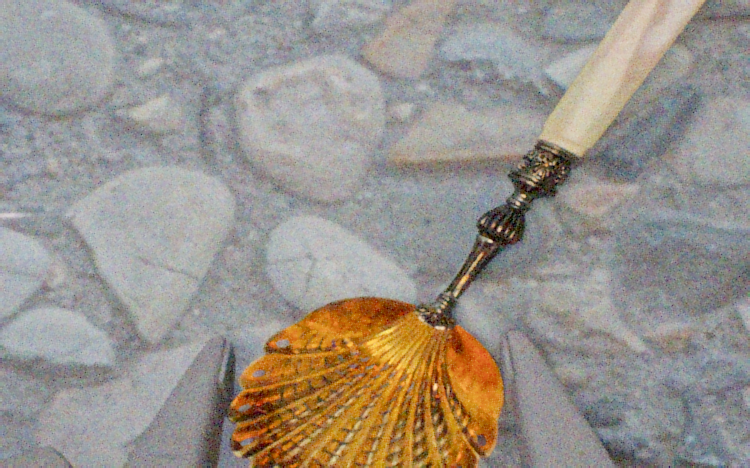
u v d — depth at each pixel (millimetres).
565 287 268
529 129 273
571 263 268
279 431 252
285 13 280
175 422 229
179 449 221
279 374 256
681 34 275
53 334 272
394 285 270
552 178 259
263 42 280
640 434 262
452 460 251
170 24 281
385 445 255
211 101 278
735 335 264
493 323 267
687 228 268
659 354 264
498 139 273
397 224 272
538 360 244
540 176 258
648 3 260
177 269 273
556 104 274
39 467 182
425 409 262
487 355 255
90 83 280
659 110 272
